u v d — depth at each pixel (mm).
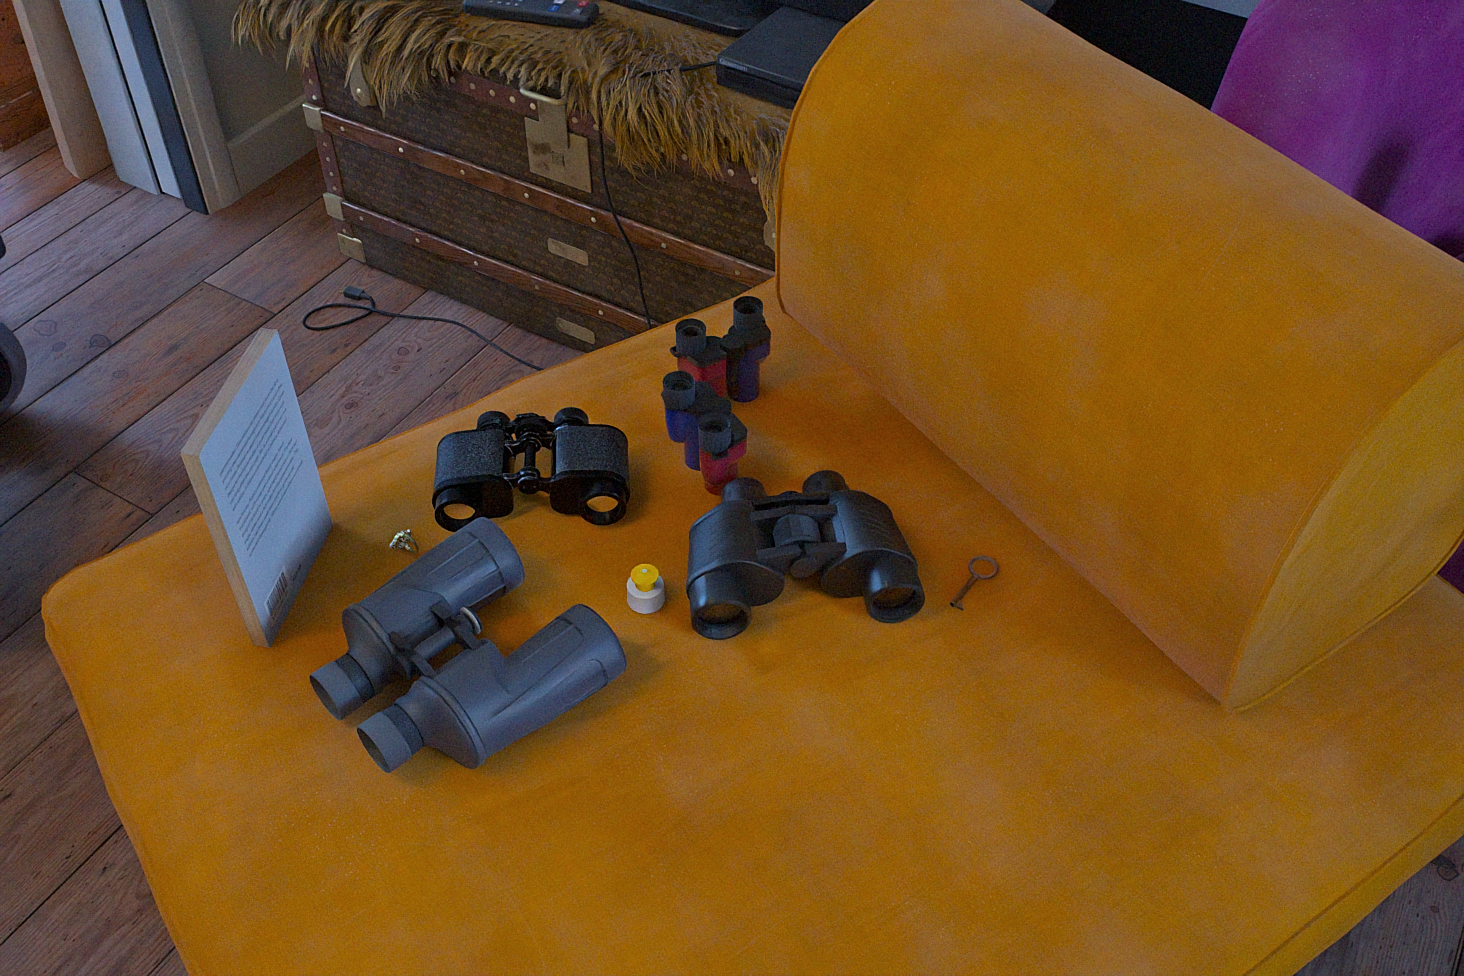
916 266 1169
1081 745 1083
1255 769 1067
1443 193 1596
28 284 2206
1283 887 1000
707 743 1085
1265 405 936
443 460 1234
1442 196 1600
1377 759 1075
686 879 1001
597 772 1063
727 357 1300
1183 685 1123
